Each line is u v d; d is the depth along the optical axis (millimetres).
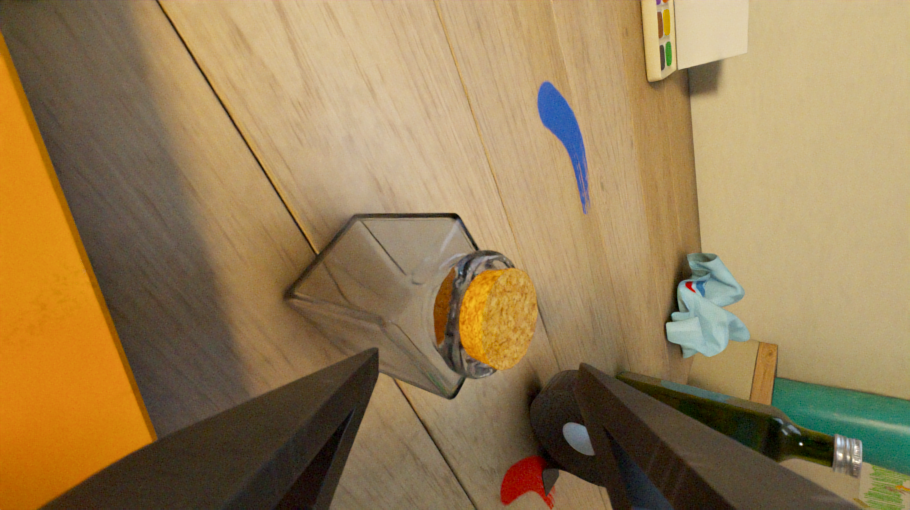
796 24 534
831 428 705
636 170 480
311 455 76
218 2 143
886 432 658
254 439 65
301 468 72
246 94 152
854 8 497
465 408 263
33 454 99
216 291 148
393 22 201
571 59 342
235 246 152
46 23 112
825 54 535
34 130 96
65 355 102
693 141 687
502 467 301
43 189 97
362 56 189
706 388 793
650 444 77
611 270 440
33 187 96
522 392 315
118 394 110
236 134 150
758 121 619
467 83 245
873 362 733
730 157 669
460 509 266
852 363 756
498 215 277
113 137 124
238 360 156
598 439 100
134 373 132
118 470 55
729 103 626
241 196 153
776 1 532
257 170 157
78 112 118
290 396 80
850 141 572
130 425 113
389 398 214
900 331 678
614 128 421
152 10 129
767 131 620
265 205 160
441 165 232
